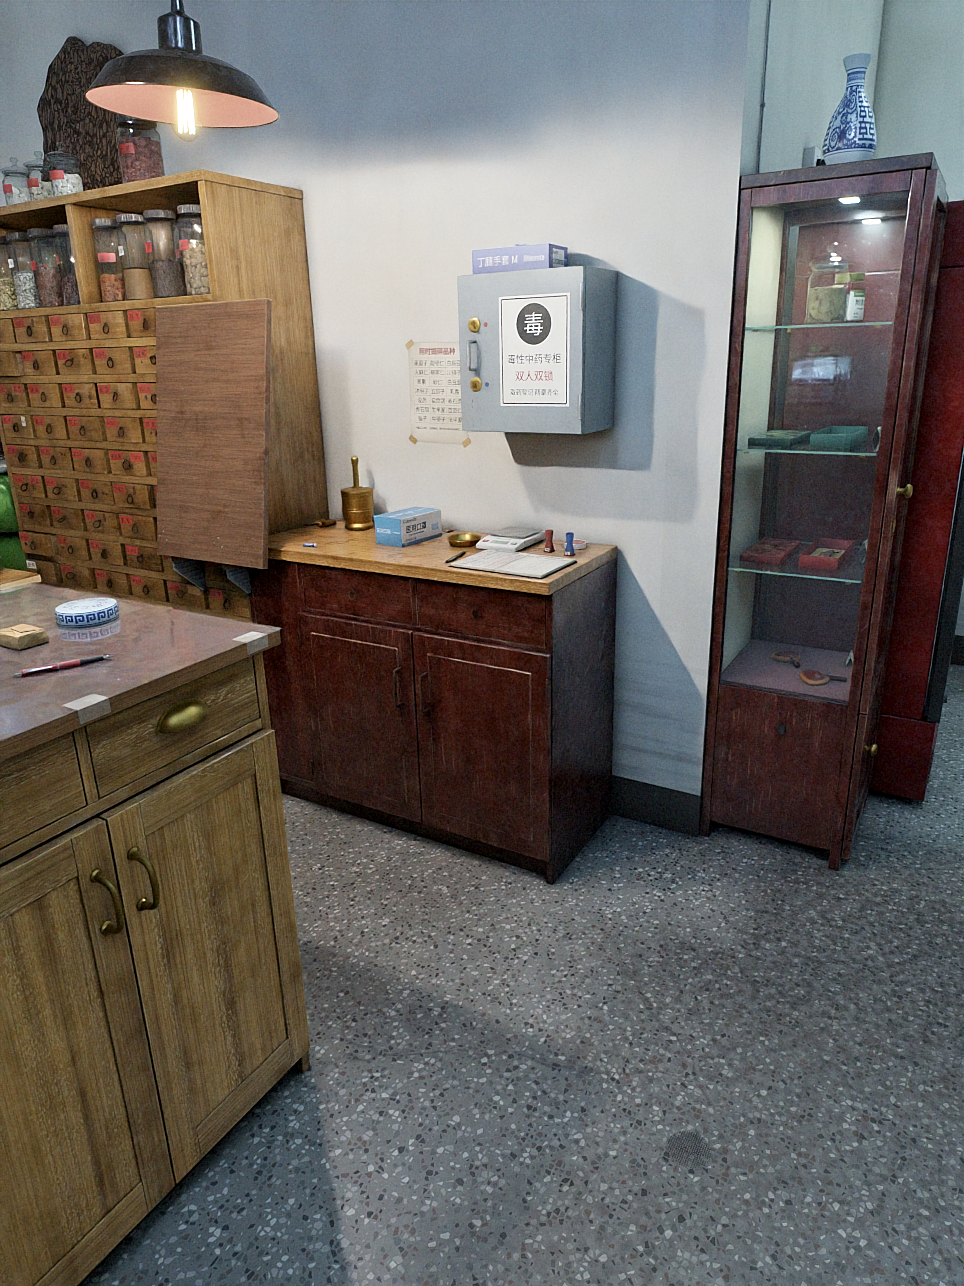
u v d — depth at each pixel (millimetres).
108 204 2616
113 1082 1296
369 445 2763
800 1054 1760
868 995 1914
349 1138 1599
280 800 1531
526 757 2228
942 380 2309
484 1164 1540
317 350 2760
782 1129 1593
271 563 2542
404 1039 1826
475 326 2201
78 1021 1225
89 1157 1276
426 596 2277
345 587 2418
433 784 2433
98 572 3050
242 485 2403
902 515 2393
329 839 2590
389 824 2647
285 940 1599
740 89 1936
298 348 2693
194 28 1681
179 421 2501
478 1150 1568
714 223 2044
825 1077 1704
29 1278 1213
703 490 2243
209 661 1332
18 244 3053
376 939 2141
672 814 2573
